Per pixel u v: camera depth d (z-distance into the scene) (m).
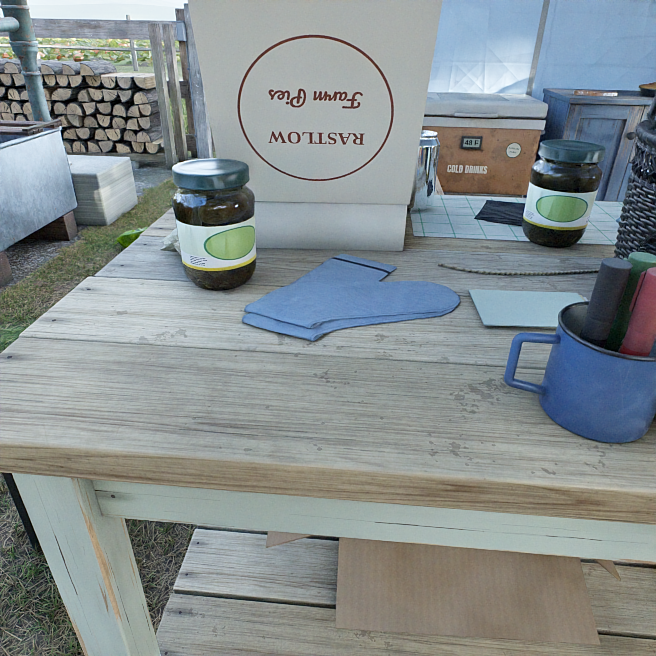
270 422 0.419
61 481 0.470
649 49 2.467
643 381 0.372
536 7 2.424
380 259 0.720
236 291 0.626
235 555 0.947
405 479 0.377
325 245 0.744
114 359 0.495
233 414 0.427
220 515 0.507
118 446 0.393
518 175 2.360
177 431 0.408
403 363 0.497
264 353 0.508
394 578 0.714
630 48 2.472
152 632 0.680
